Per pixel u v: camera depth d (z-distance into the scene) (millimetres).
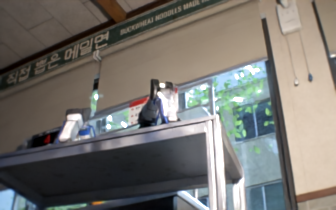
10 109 3608
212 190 1195
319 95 2304
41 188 1748
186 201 1783
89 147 1416
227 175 1606
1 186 3162
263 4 2836
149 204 1808
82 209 1917
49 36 3679
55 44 3752
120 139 1392
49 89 3467
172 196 1737
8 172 1624
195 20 3008
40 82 3581
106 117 3121
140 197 1798
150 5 3379
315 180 2083
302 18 2619
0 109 3691
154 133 1362
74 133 1834
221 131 1343
